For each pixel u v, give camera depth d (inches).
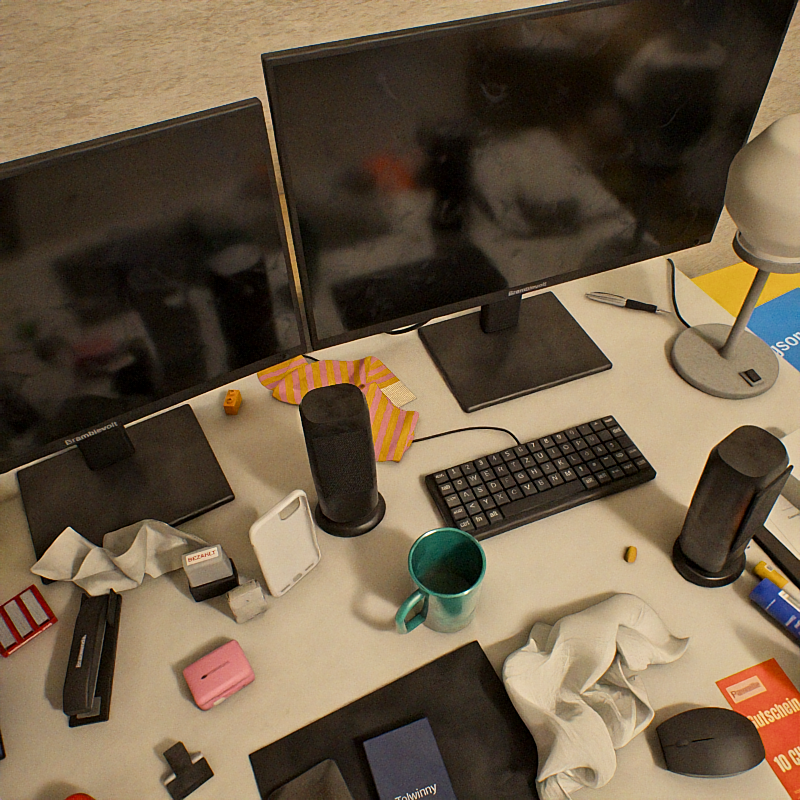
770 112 64.67
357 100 26.41
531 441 36.07
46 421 29.50
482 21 26.05
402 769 25.60
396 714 27.55
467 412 38.15
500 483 34.13
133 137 23.78
